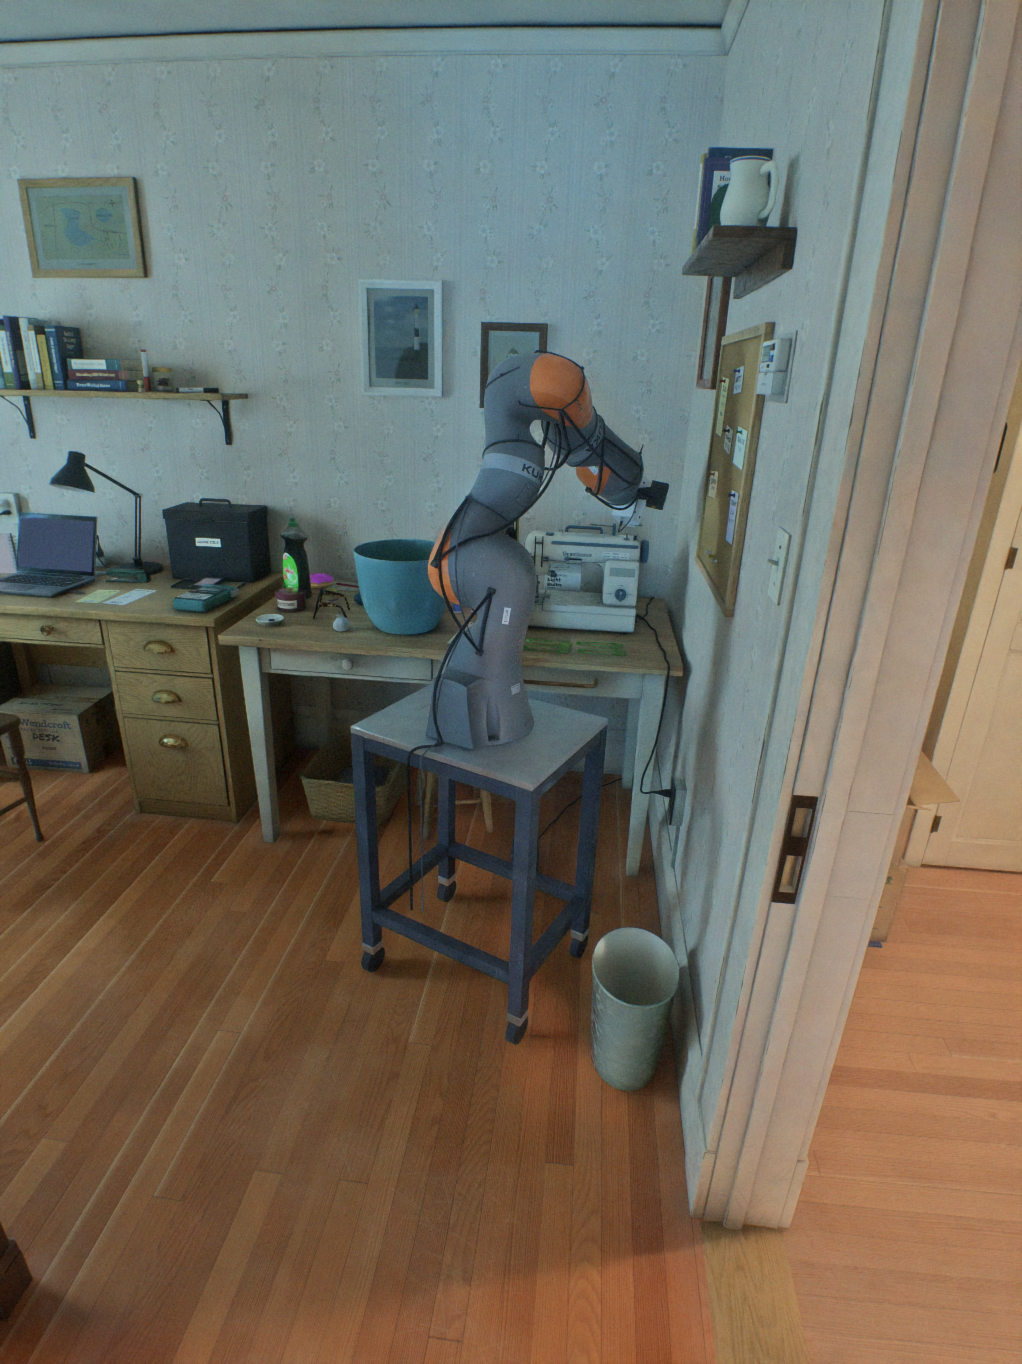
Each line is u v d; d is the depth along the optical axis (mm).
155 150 2373
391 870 2385
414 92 2242
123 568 2743
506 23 2139
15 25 2181
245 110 2305
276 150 2339
